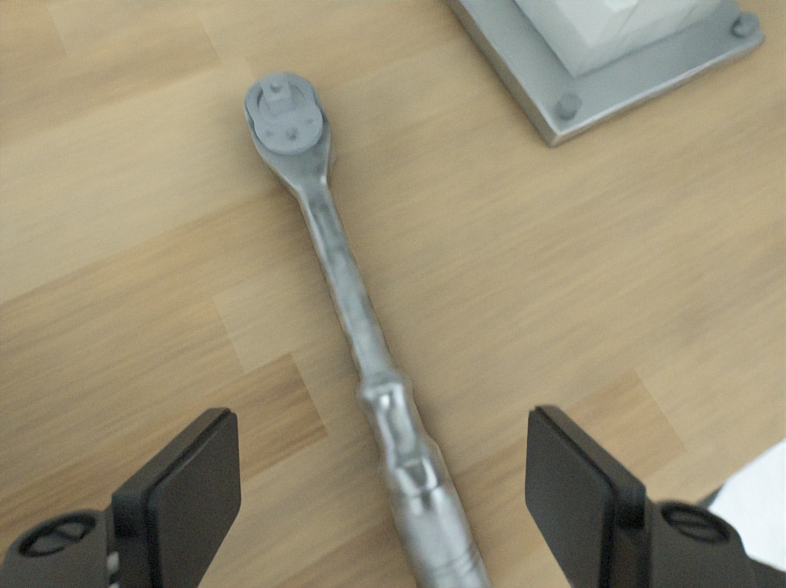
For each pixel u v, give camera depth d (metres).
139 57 0.215
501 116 0.214
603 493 0.071
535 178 0.205
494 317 0.185
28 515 0.156
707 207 0.205
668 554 0.057
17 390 0.168
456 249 0.193
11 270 0.181
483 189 0.202
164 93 0.209
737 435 0.175
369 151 0.205
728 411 0.178
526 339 0.183
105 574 0.053
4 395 0.167
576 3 0.186
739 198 0.207
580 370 0.180
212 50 0.218
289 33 0.223
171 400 0.169
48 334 0.175
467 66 0.222
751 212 0.205
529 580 0.157
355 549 0.158
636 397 0.178
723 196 0.207
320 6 0.229
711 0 0.206
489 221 0.198
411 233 0.194
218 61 0.216
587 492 0.076
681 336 0.186
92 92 0.208
